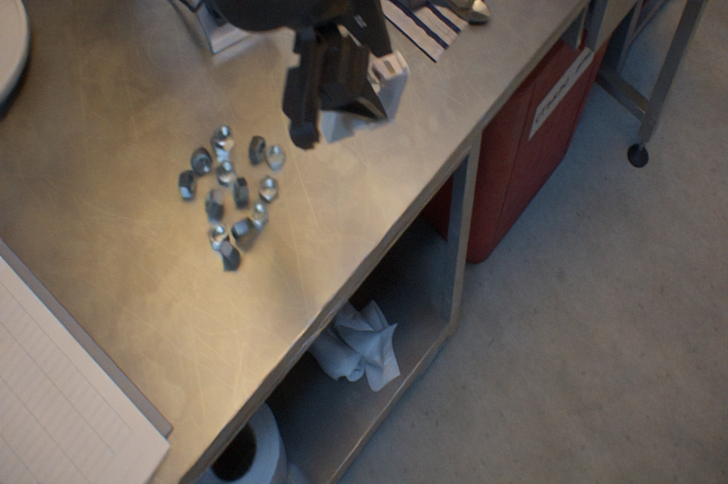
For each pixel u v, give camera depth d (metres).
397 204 0.742
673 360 1.617
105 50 0.821
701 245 1.725
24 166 0.763
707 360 1.616
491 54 0.815
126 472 0.636
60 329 0.688
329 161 0.762
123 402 0.660
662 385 1.595
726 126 1.854
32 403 0.661
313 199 0.745
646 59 1.937
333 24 0.482
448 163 0.771
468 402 1.584
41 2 0.848
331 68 0.468
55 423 0.653
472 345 1.634
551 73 1.303
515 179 1.512
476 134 0.794
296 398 1.384
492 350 1.629
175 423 0.657
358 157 0.764
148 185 0.753
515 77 0.803
